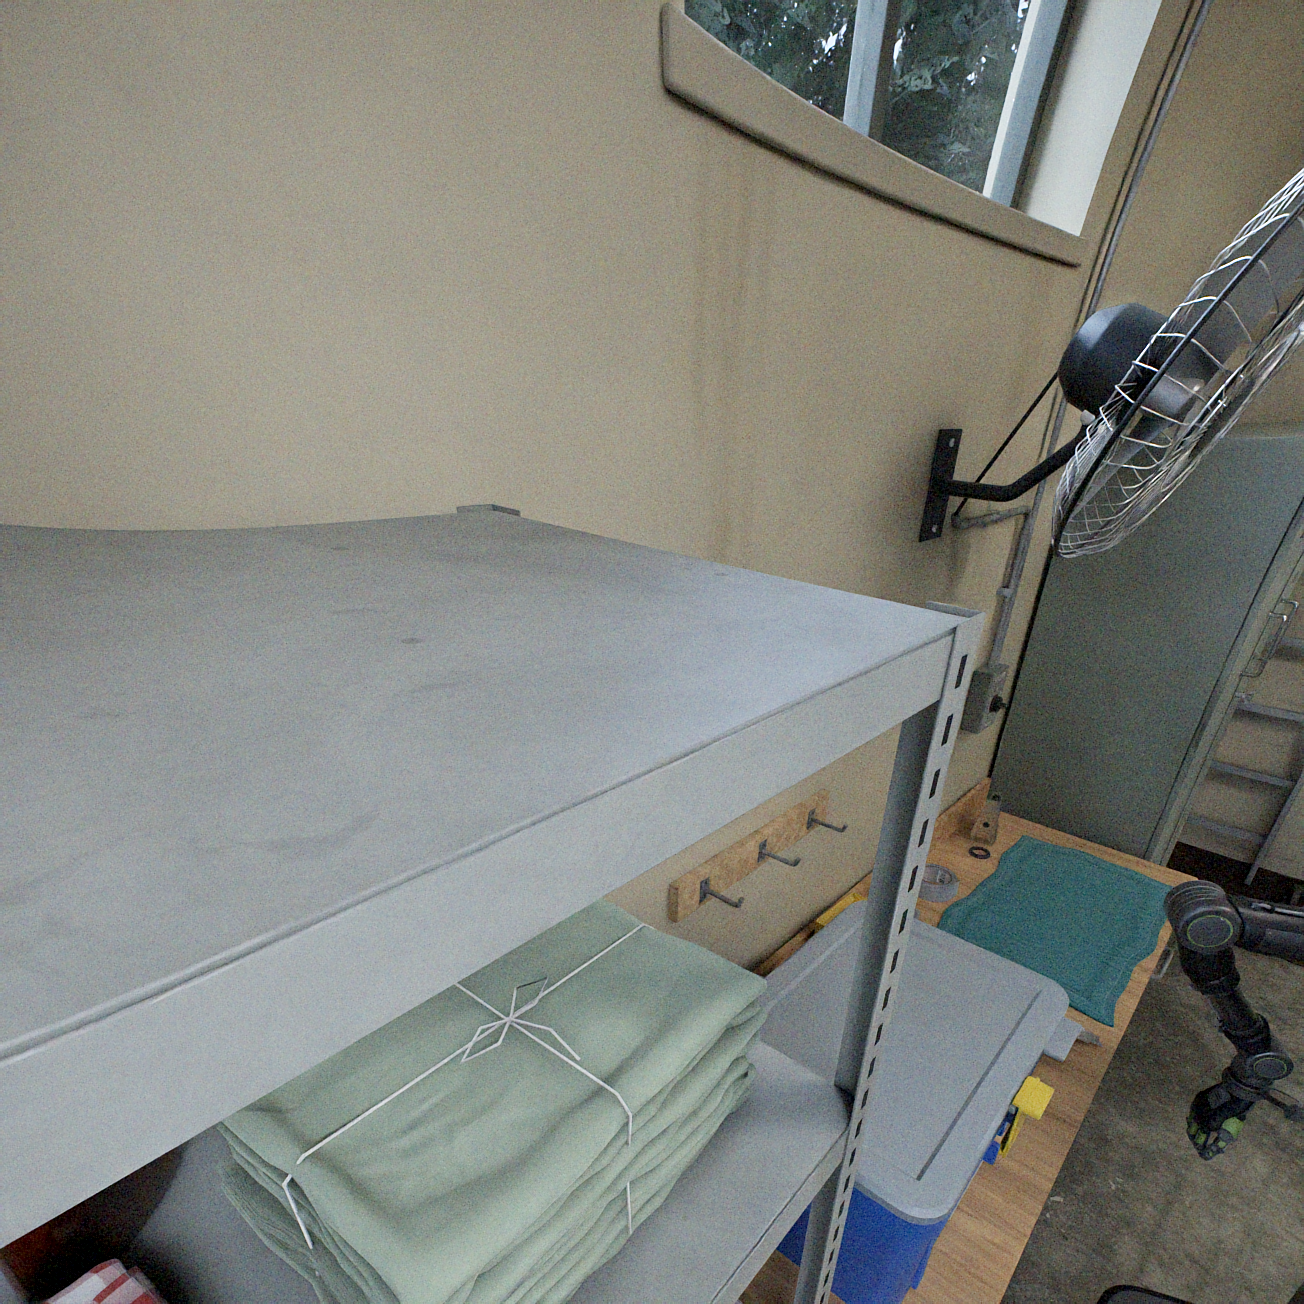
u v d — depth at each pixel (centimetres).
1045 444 175.6
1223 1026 134.6
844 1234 99.3
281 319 54.8
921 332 118.2
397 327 60.1
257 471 56.1
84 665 30.9
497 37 61.2
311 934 18.5
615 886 27.3
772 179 84.8
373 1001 20.7
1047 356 158.4
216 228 51.8
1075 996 163.6
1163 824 213.8
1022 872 204.5
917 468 132.6
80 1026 15.7
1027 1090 103.3
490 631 38.6
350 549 51.9
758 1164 63.0
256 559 47.6
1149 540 191.0
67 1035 15.5
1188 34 147.5
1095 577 200.8
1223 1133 140.3
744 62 76.7
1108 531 195.3
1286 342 109.9
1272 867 351.4
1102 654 206.6
